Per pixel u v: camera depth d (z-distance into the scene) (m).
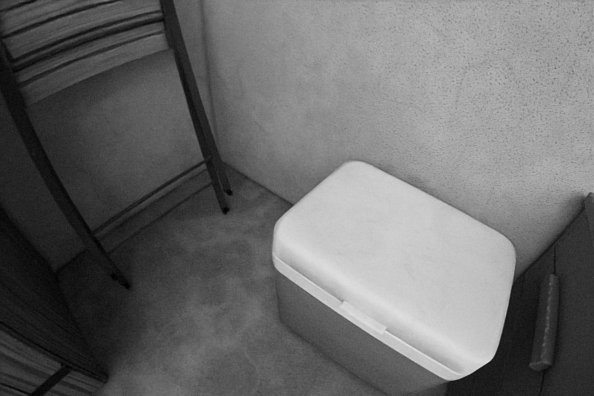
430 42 0.397
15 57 0.299
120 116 0.647
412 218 0.424
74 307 0.575
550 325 0.261
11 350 0.223
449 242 0.391
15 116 0.329
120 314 0.589
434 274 0.349
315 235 0.391
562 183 0.358
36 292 0.399
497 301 0.315
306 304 0.455
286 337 0.597
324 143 0.682
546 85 0.308
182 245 0.765
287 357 0.563
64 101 0.497
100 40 0.422
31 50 0.319
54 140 0.516
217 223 0.834
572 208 0.361
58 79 0.386
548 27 0.261
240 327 0.607
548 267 0.370
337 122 0.621
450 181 0.516
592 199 0.291
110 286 0.640
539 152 0.367
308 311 0.469
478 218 0.512
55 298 0.490
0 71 0.281
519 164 0.402
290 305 0.509
